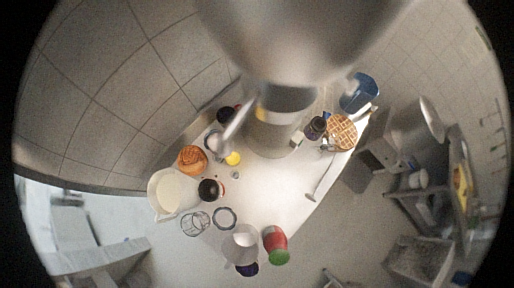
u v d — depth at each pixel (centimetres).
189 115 51.6
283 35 9.4
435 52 33.0
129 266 71.1
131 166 38.5
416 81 65.4
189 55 33.2
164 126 43.7
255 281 94.2
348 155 56.7
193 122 50.9
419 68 55.5
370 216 112.1
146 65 24.3
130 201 114.9
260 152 54.4
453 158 39.8
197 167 46.3
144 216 110.9
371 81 50.7
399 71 74.7
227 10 7.9
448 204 65.9
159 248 100.2
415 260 49.6
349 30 7.5
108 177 29.6
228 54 15.6
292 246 107.0
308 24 7.7
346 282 87.1
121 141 29.9
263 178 54.0
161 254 97.9
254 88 26.7
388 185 121.8
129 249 69.2
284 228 47.7
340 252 101.8
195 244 105.8
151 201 33.7
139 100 28.9
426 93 62.2
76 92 10.4
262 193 52.1
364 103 51.7
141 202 115.9
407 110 65.9
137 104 29.1
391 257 82.5
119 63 17.5
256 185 53.1
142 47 20.0
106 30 9.4
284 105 27.4
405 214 107.3
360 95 48.9
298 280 93.6
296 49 10.8
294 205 50.5
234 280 94.0
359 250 100.2
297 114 30.3
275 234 37.2
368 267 90.5
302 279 93.8
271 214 49.5
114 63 16.3
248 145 55.9
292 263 100.9
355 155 129.2
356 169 124.5
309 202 50.8
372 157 133.3
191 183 43.7
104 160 26.0
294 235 110.6
